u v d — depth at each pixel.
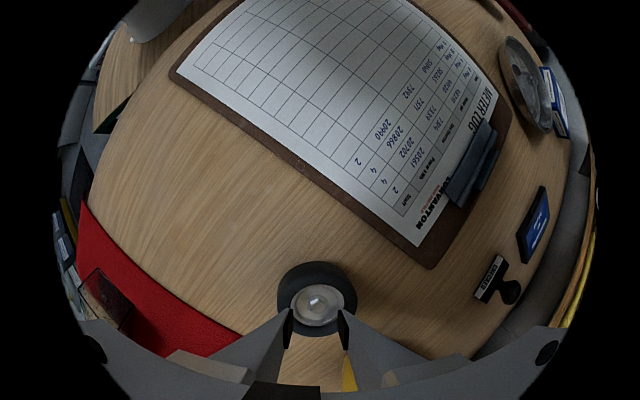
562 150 0.264
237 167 0.188
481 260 0.246
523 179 0.241
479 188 0.198
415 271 0.230
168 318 0.197
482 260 0.247
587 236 0.102
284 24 0.165
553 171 0.260
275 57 0.171
